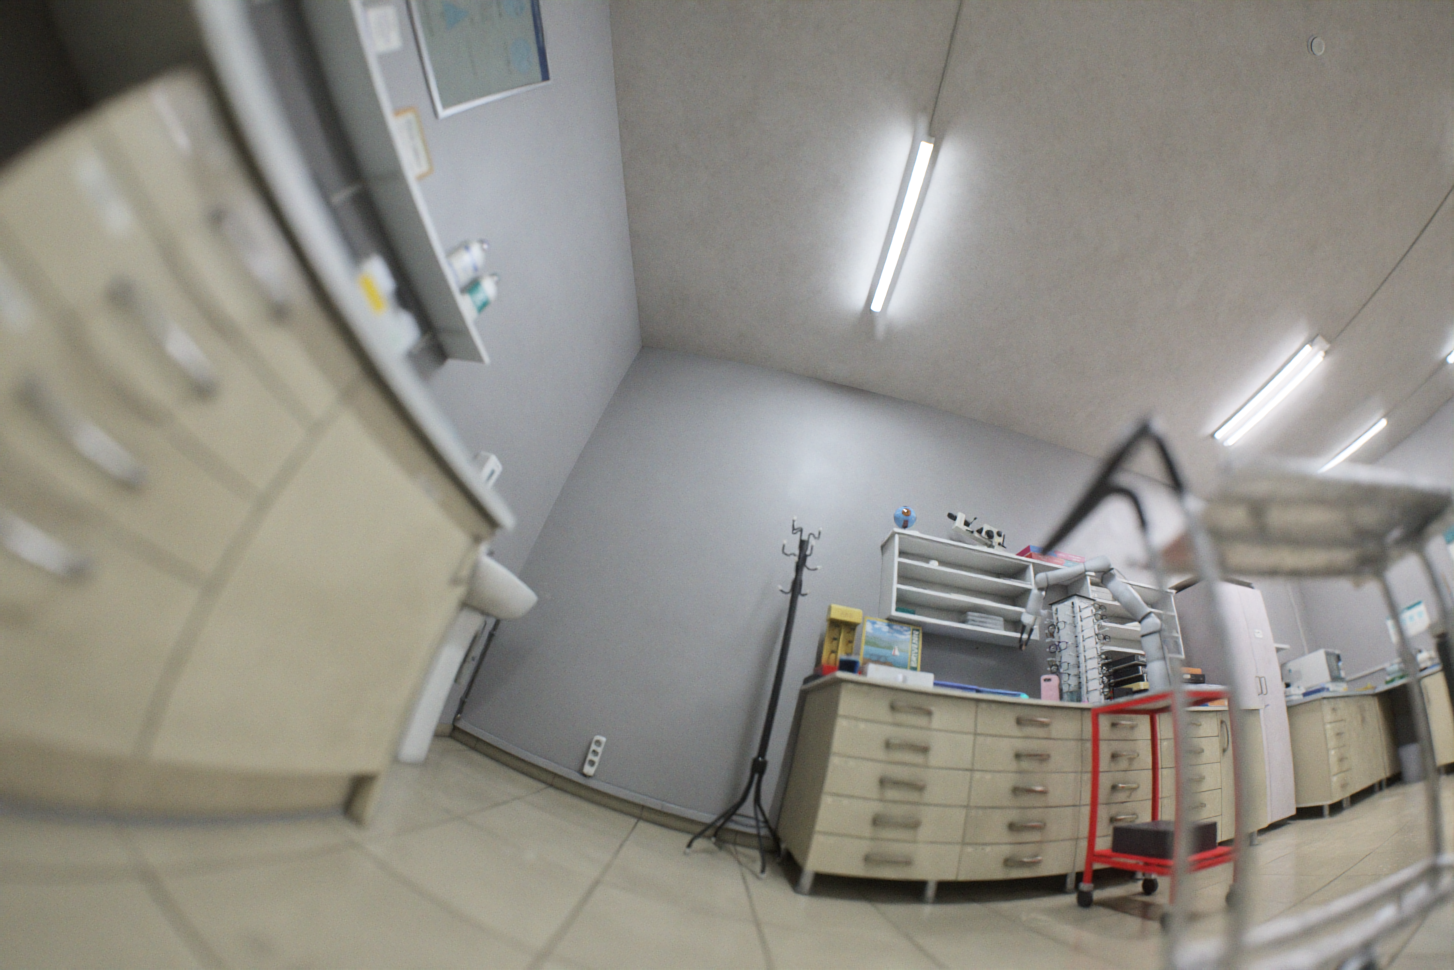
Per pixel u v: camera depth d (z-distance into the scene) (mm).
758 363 3220
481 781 1260
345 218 765
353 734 570
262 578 397
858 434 2859
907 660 1846
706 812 1570
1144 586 1915
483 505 908
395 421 622
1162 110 892
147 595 226
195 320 251
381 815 654
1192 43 561
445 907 451
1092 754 1024
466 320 1162
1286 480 265
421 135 753
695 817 1538
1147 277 1581
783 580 2247
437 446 711
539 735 1742
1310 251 790
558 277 1911
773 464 2695
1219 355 1633
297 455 440
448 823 798
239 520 357
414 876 497
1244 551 391
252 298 316
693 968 500
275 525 415
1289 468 256
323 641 512
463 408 1508
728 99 1687
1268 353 1381
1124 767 1061
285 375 394
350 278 425
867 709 1335
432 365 1281
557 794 1500
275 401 388
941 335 2516
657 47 1502
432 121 881
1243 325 1390
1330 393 1175
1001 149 1465
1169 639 378
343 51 461
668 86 1679
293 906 249
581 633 2055
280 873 290
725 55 1490
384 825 620
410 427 662
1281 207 783
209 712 292
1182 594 1915
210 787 290
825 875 1203
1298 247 837
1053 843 949
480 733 1697
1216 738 1008
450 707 1692
